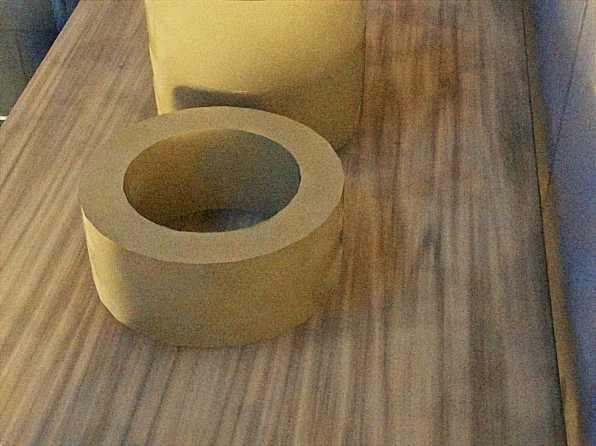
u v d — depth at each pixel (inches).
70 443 15.19
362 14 19.96
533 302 17.46
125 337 16.89
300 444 15.11
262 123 18.49
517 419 15.47
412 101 22.54
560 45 21.73
